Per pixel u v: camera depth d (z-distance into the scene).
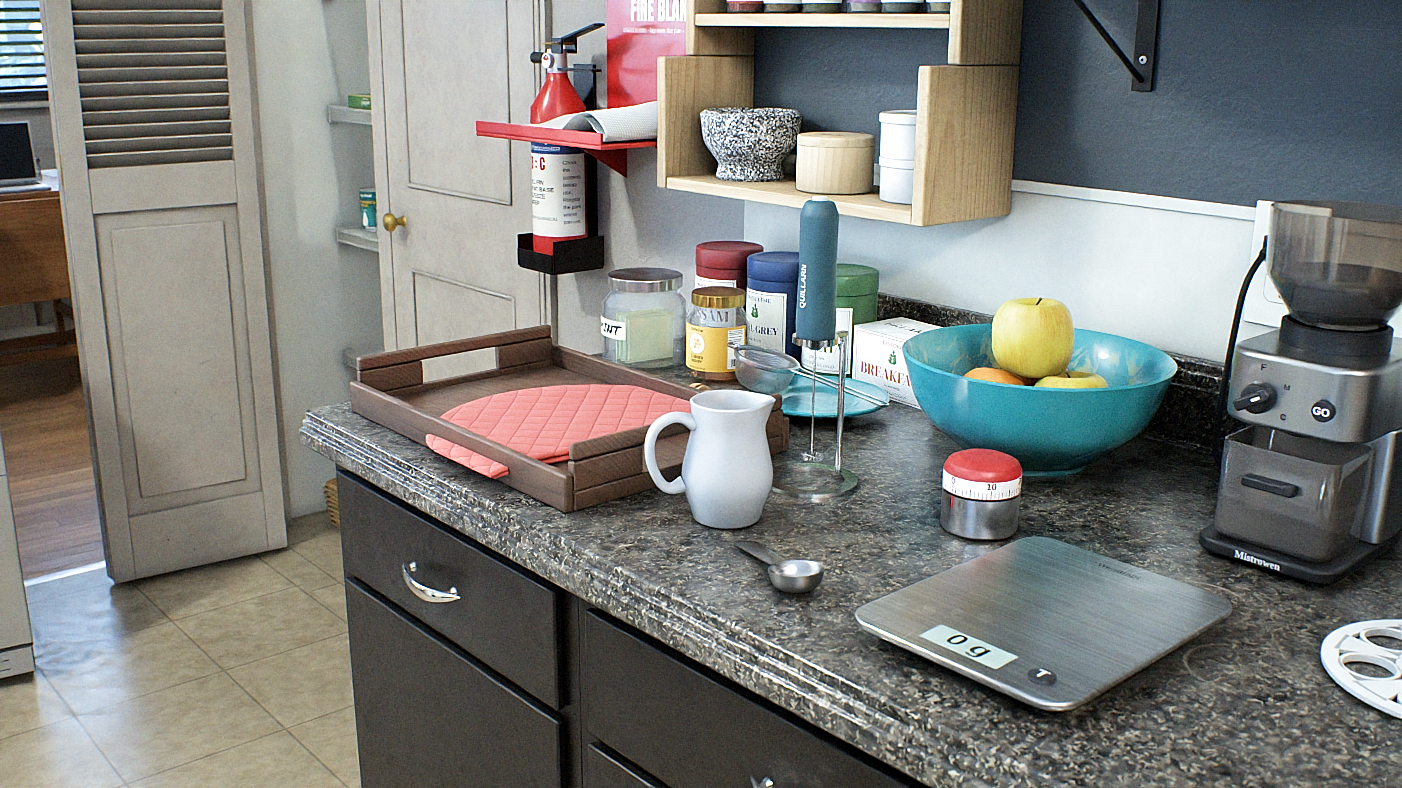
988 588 0.890
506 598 1.132
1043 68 1.330
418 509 1.251
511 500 1.098
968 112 1.307
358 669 1.406
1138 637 0.818
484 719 1.204
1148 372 1.214
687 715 0.959
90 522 3.473
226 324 3.078
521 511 1.072
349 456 1.267
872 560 0.981
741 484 1.019
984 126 1.329
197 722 2.479
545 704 1.134
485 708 1.198
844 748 0.840
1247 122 1.177
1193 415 1.248
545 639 1.094
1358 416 0.904
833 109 1.558
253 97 3.145
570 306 2.045
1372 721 0.750
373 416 1.307
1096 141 1.299
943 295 1.482
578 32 1.806
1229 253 1.213
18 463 3.933
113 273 2.905
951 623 0.837
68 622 2.885
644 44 1.792
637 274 1.526
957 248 1.455
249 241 3.061
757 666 0.853
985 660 0.787
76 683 2.616
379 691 1.374
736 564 0.972
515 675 1.144
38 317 5.213
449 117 2.224
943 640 0.813
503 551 1.071
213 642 2.806
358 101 3.263
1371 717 0.754
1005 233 1.402
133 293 2.936
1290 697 0.778
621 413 1.280
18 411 4.466
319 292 3.440
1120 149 1.280
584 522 1.052
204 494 3.145
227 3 2.905
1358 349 0.929
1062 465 1.148
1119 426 1.107
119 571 3.056
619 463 1.096
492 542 1.082
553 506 1.081
